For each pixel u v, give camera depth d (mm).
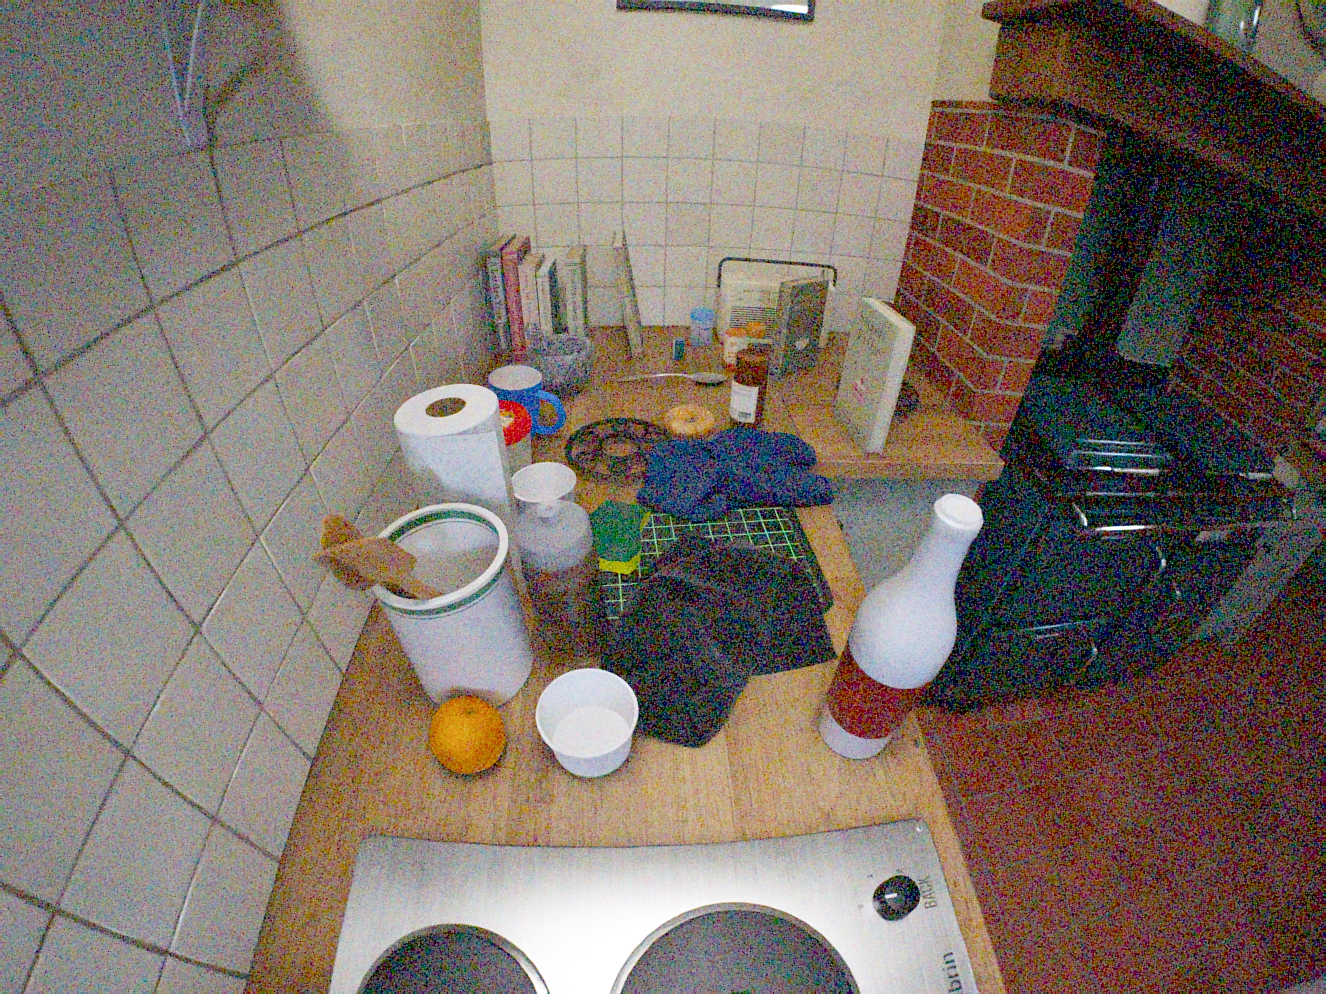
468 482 518
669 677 542
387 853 382
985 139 839
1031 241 793
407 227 665
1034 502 1007
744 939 343
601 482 812
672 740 491
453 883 371
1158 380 1442
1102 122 649
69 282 193
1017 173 771
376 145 541
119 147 210
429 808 426
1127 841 1113
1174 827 1117
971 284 966
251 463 382
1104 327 1211
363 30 464
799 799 449
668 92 992
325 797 420
